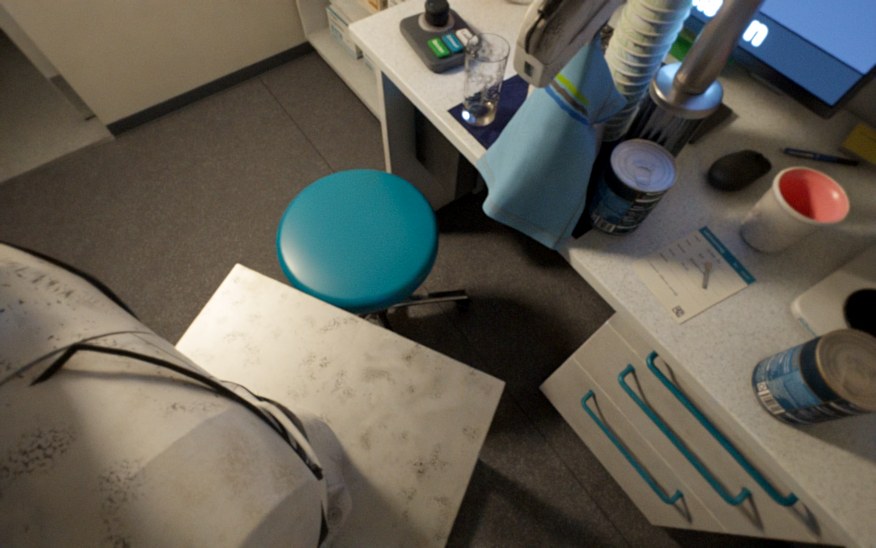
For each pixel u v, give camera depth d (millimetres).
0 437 156
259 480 172
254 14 1702
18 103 1790
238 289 605
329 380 552
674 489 887
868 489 520
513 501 1183
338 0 1481
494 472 1214
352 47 1752
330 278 889
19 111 1771
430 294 1333
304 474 193
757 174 691
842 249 670
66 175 1634
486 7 919
